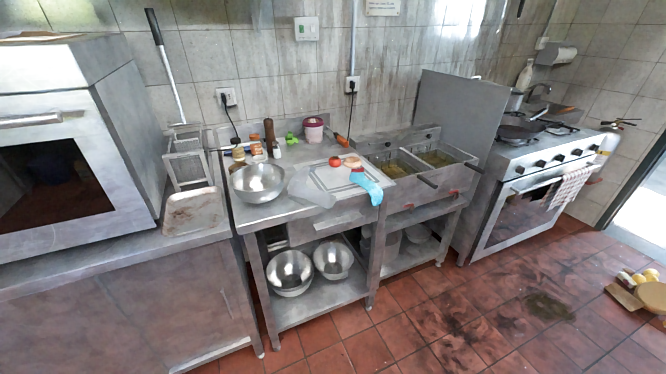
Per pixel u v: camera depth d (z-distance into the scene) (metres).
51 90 0.577
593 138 1.512
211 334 1.111
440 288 1.671
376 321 1.492
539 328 1.453
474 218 1.552
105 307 0.819
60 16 0.924
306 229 0.995
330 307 1.350
